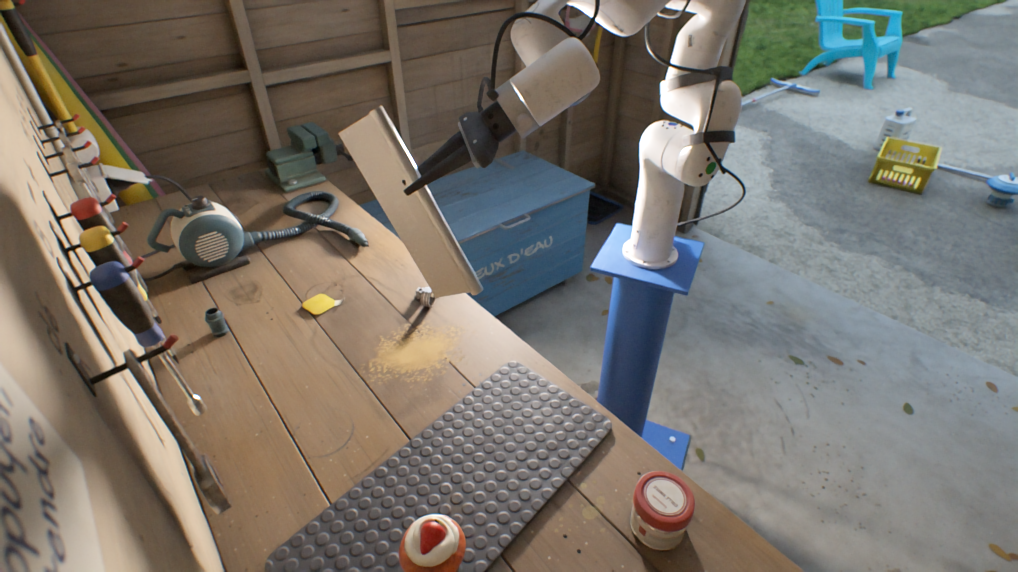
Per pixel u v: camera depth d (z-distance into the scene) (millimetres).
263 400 848
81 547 233
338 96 1991
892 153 3533
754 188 3306
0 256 323
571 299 2423
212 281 1109
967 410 1889
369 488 715
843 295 2438
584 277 2559
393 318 1007
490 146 704
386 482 722
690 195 2744
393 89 2081
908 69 5375
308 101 1931
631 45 2746
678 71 1005
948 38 6422
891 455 1744
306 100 1925
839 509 1596
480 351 932
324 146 1475
